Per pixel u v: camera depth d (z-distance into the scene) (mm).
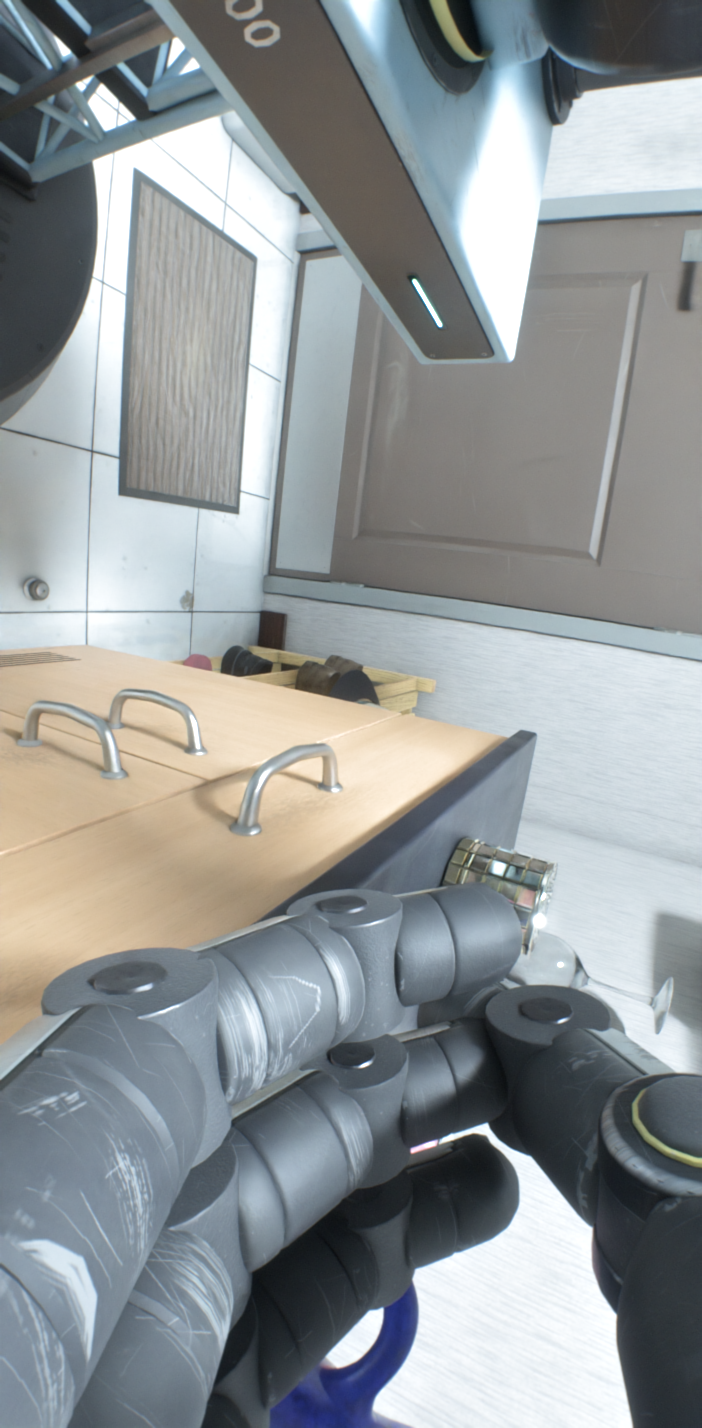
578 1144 87
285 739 605
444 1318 382
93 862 317
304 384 1442
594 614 1254
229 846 359
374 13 188
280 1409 133
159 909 283
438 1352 359
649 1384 51
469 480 1314
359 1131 96
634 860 1249
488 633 1364
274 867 341
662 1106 79
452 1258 426
